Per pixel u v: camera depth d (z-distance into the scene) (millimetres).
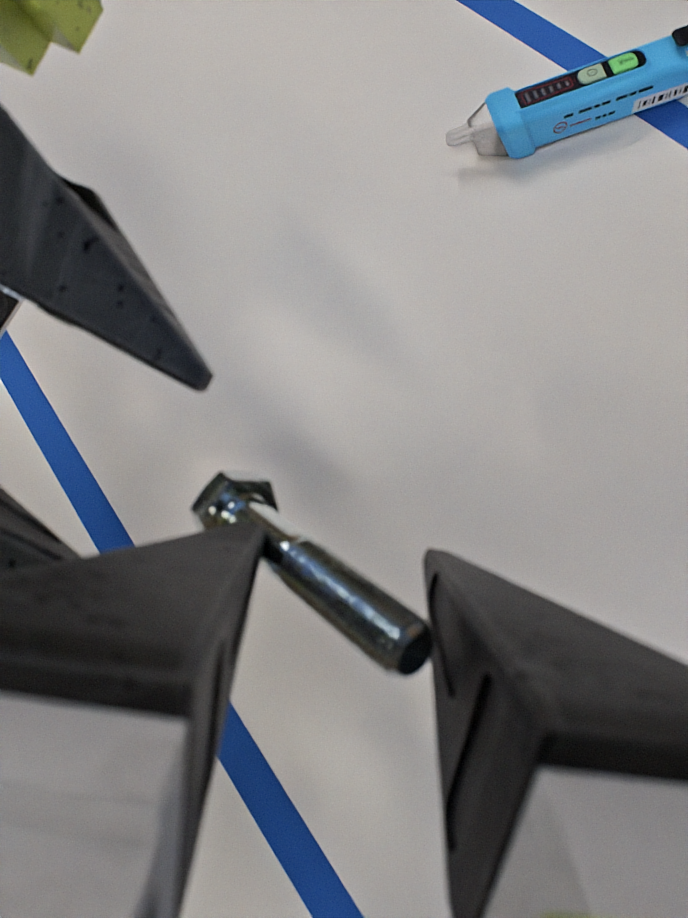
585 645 67
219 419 248
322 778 202
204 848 206
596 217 229
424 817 192
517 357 223
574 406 213
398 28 278
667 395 206
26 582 61
